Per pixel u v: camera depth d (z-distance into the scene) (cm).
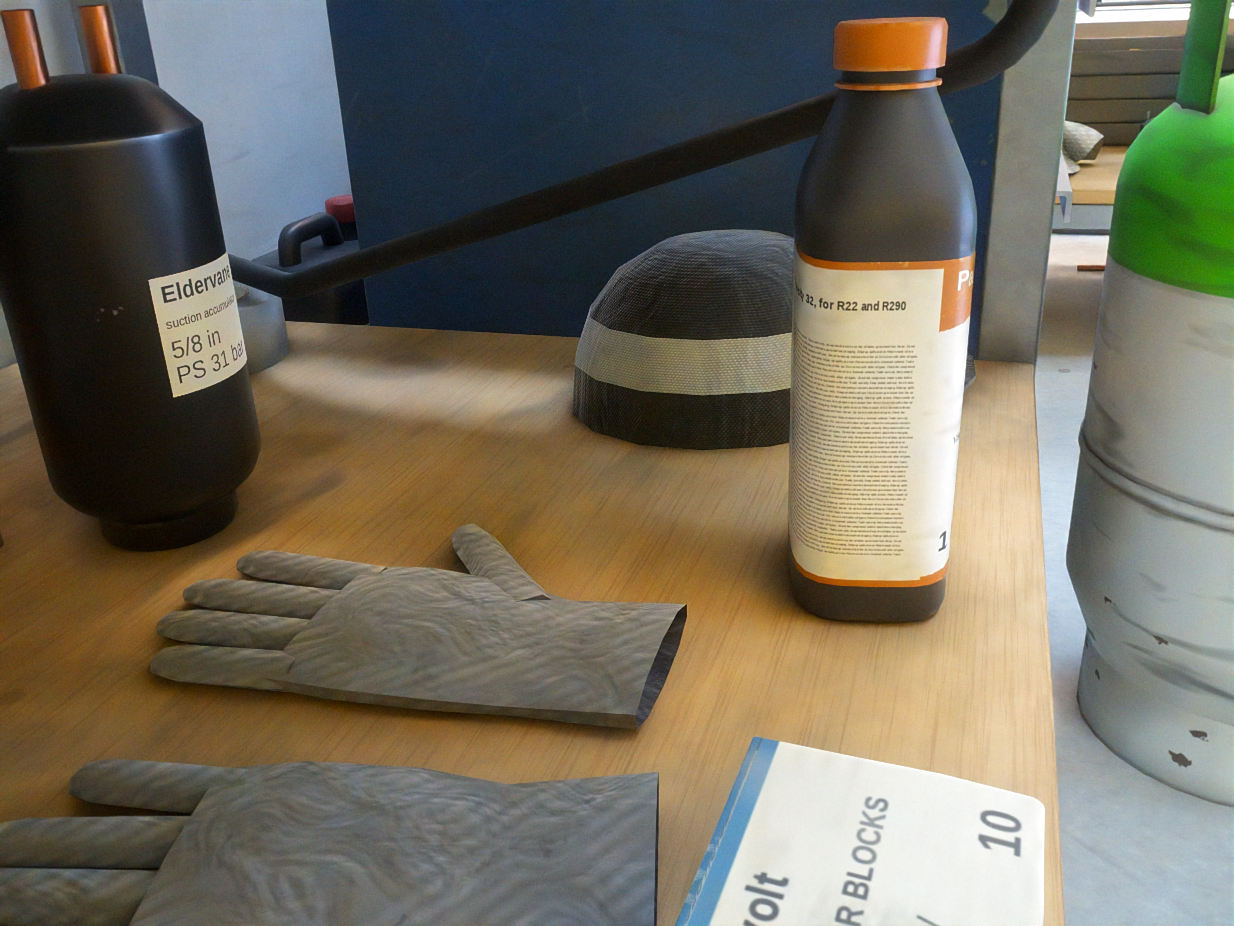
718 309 62.5
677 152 56.8
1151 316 61.4
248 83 116.9
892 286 39.9
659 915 32.4
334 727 41.3
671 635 45.2
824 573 45.1
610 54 84.4
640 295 64.4
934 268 39.5
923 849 27.6
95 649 47.0
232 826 34.4
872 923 25.6
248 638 45.5
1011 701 40.9
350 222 115.0
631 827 33.0
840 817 28.7
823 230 39.9
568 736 40.2
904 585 44.7
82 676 45.2
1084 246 199.3
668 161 57.1
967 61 48.1
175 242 49.2
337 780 36.5
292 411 72.5
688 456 62.8
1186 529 62.4
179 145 48.7
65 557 54.9
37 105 46.1
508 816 34.7
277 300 81.8
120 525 54.5
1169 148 59.7
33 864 34.4
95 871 33.3
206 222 51.0
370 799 35.4
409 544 54.5
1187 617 63.9
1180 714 68.2
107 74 49.4
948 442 42.6
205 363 51.7
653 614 44.2
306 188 128.4
